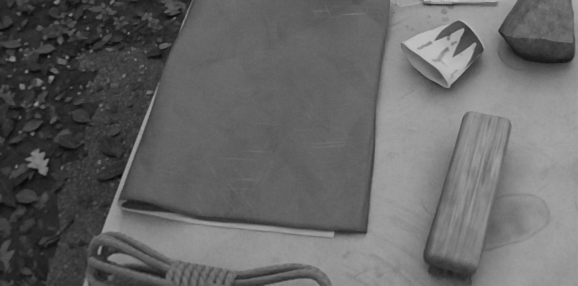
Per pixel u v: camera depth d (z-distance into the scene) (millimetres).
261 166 797
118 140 1771
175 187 766
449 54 867
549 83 847
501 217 722
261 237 734
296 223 735
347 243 720
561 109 816
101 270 684
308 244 723
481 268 682
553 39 821
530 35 826
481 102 837
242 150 816
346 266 700
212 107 858
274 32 945
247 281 637
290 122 839
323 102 856
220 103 865
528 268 675
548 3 847
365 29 933
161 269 649
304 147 811
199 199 767
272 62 912
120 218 763
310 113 846
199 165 797
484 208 679
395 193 759
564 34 821
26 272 1495
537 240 697
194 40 921
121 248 656
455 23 878
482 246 653
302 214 742
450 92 854
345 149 800
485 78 864
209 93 871
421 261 696
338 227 727
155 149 794
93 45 2034
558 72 857
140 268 704
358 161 785
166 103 843
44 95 1907
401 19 952
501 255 690
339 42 925
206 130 832
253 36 939
